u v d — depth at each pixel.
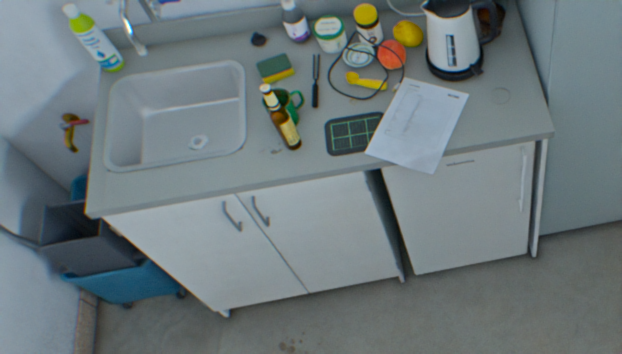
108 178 1.675
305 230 1.977
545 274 2.542
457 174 1.911
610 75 1.774
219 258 2.015
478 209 2.129
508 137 1.742
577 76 1.747
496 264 2.561
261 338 2.413
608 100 1.875
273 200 1.795
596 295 2.501
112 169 1.683
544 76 1.801
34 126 2.113
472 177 1.944
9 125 2.086
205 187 1.663
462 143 1.732
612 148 2.116
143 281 2.264
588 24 1.578
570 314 2.464
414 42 1.856
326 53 1.880
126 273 2.184
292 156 1.710
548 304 2.482
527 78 1.840
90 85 2.012
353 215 1.960
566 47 1.634
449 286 2.515
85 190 2.368
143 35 1.855
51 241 2.028
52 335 2.184
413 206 2.021
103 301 2.479
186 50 1.882
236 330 2.427
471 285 2.518
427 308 2.472
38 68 1.913
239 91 1.806
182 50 1.882
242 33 1.915
